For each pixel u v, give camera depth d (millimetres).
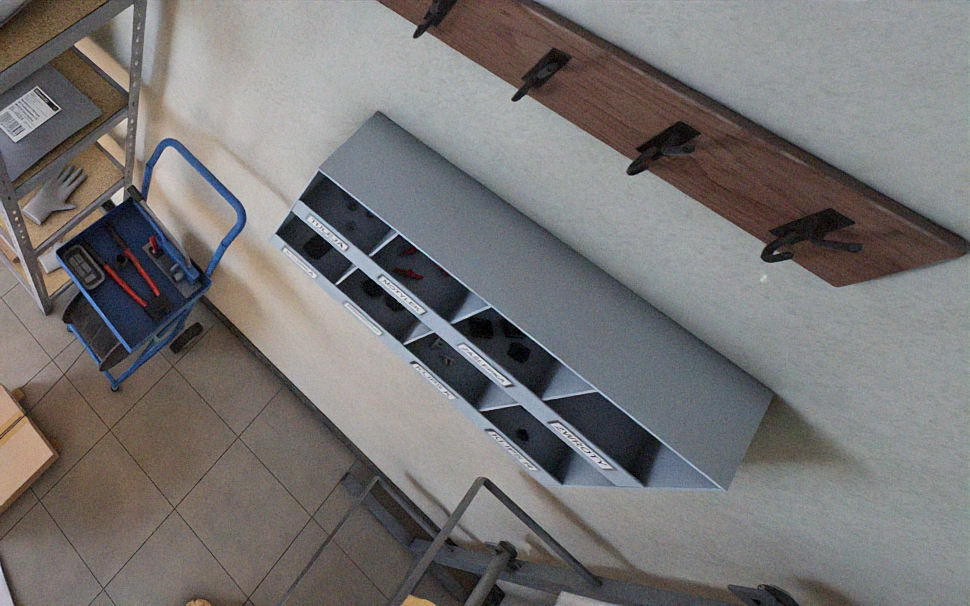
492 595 1718
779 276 619
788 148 539
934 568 681
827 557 783
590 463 797
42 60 1018
